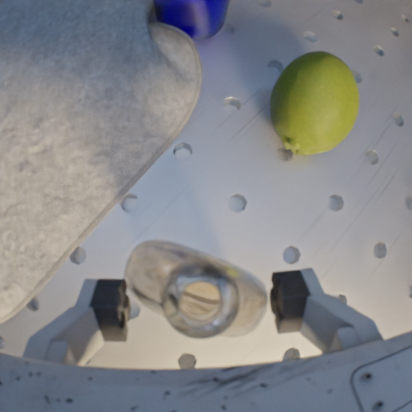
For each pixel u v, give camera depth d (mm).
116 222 222
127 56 228
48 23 244
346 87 179
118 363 207
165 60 226
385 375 61
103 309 103
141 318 213
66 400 60
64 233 218
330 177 234
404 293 222
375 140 241
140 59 220
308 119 185
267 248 224
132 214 224
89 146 228
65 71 237
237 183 230
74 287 214
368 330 85
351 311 94
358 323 88
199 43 247
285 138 206
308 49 251
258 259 223
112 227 222
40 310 210
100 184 224
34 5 248
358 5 266
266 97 241
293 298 104
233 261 222
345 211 230
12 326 207
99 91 235
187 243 222
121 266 218
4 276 207
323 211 230
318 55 187
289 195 230
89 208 221
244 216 227
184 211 226
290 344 214
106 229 221
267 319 216
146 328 212
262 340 214
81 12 247
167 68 226
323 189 232
